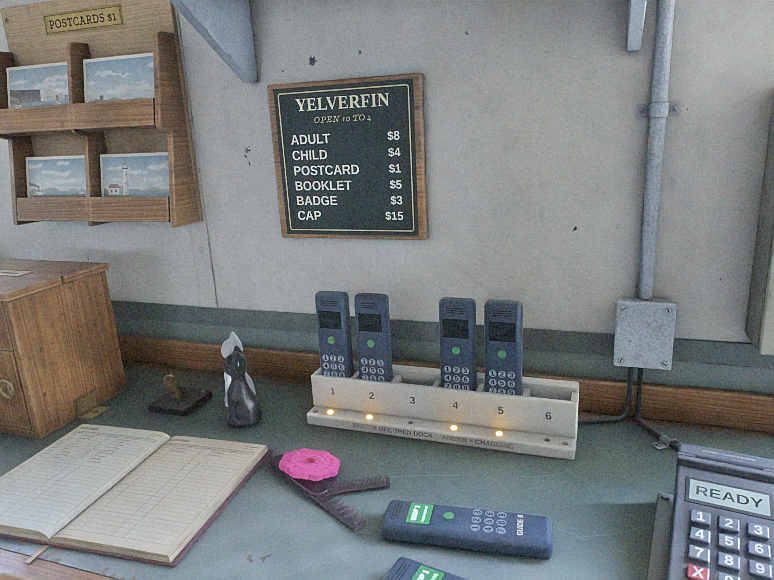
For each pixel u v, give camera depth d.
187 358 1.068
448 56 0.790
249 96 0.904
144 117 0.894
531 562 0.566
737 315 0.756
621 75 0.727
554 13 0.734
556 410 0.741
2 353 0.824
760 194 0.712
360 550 0.593
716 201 0.730
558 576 0.547
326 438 0.809
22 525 0.638
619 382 0.817
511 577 0.548
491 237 0.836
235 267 0.998
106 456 0.766
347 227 0.892
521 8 0.745
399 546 0.596
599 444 0.760
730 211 0.727
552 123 0.769
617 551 0.574
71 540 0.617
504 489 0.678
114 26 0.937
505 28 0.757
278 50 0.868
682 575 0.494
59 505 0.669
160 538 0.610
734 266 0.742
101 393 0.948
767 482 0.560
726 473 0.575
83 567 0.591
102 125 0.922
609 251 0.788
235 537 0.622
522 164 0.795
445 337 0.776
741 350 0.762
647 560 0.561
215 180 0.965
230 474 0.717
